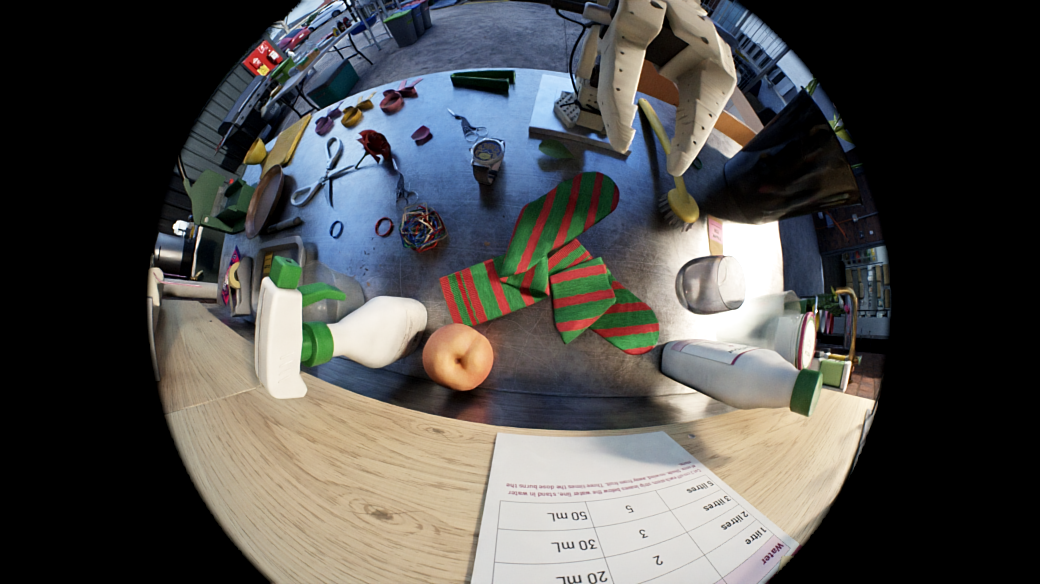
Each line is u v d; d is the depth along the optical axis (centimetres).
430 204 29.8
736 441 12.1
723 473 8.8
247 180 30.3
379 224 29.7
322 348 11.8
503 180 29.9
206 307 20.9
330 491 6.2
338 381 21.2
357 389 20.9
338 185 29.9
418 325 26.3
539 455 14.3
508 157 29.9
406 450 12.5
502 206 29.8
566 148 29.0
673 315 29.5
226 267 29.7
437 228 28.2
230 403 6.2
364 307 18.7
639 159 30.0
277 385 8.0
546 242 28.6
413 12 81.6
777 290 29.6
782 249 120.8
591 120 23.8
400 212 29.8
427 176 29.9
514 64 123.6
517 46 124.5
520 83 30.3
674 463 11.8
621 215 29.8
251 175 30.3
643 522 6.9
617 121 6.0
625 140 6.4
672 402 26.3
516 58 123.8
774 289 29.6
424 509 7.7
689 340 26.5
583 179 29.6
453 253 29.6
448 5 125.9
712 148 30.2
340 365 26.4
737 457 9.8
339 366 25.9
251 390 9.7
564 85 28.7
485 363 23.4
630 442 15.9
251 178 30.3
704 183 30.0
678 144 6.5
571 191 29.1
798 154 9.1
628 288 29.6
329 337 12.8
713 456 11.3
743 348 17.0
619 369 29.3
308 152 30.2
